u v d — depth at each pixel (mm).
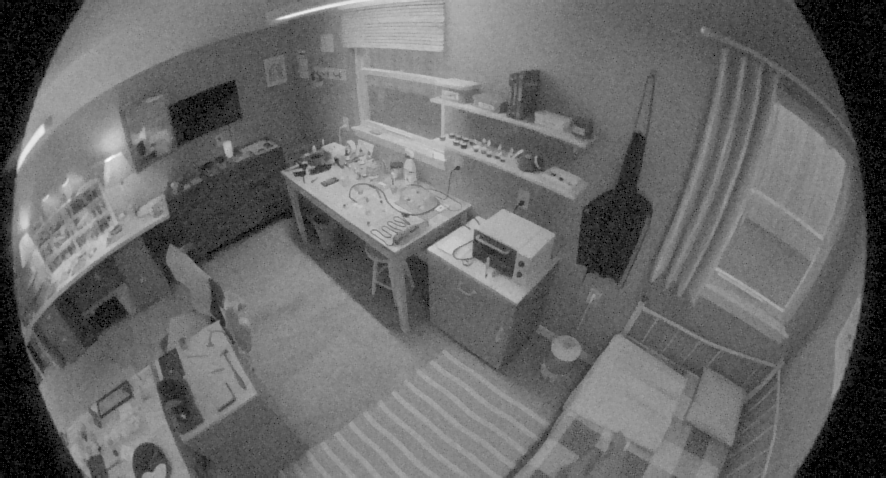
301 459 1527
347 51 2320
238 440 1120
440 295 2064
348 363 2095
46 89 690
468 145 1839
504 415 1800
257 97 2912
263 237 3159
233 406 1055
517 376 2018
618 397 1314
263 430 1223
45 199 1295
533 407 1829
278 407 1632
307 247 3036
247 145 3037
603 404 1315
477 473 1515
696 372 1433
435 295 2107
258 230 3254
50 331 1252
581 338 2014
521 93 1373
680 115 1053
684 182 1167
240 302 1647
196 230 2575
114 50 1320
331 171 2579
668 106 1075
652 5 889
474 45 1589
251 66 2691
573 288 1894
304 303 2497
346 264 2858
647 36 984
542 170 1598
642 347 1558
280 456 1388
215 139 2765
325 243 2944
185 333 1577
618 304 1700
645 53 1031
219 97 2545
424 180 2411
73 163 1539
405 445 1655
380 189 2313
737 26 658
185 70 2181
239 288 2592
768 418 805
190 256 2908
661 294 1468
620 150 1335
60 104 1067
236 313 1566
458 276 1839
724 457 930
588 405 1323
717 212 959
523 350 2176
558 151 1574
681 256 1126
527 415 1789
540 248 1613
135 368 1779
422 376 2028
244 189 2822
